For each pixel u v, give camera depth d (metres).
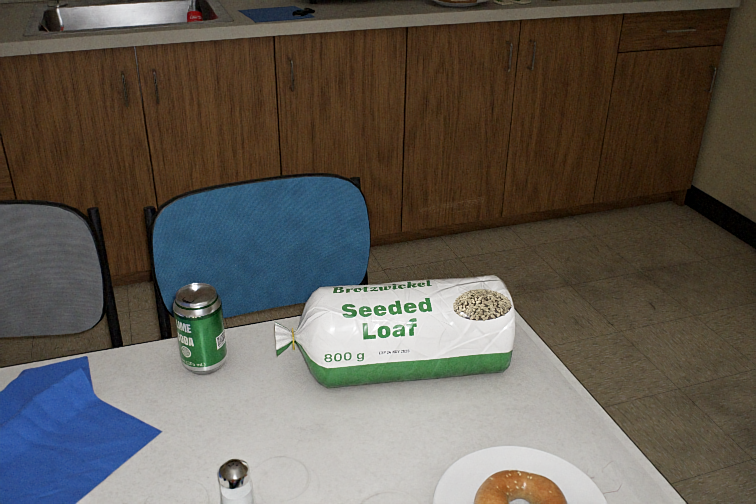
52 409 0.963
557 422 0.976
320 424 0.970
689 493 1.825
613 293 2.635
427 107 2.618
